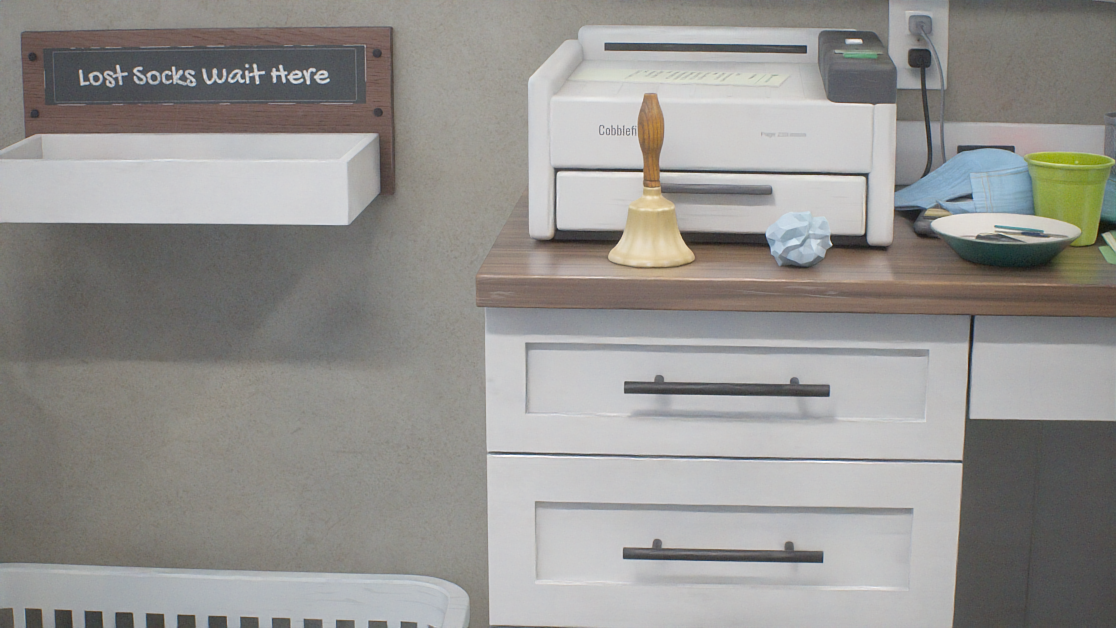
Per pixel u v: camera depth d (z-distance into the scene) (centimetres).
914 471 187.1
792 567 191.3
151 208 216.5
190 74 233.3
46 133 236.6
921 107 228.6
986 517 238.0
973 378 184.5
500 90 232.5
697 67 216.1
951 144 227.7
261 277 240.4
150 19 234.1
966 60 226.8
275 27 232.4
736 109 191.4
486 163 234.7
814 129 191.0
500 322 187.3
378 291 239.5
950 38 226.4
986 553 239.1
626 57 223.9
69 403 246.5
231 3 232.8
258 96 233.3
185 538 249.4
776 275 182.5
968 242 183.9
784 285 181.2
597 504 191.5
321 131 233.7
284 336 241.9
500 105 232.9
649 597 192.4
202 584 240.2
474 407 241.9
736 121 191.6
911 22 223.4
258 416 244.6
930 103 228.4
